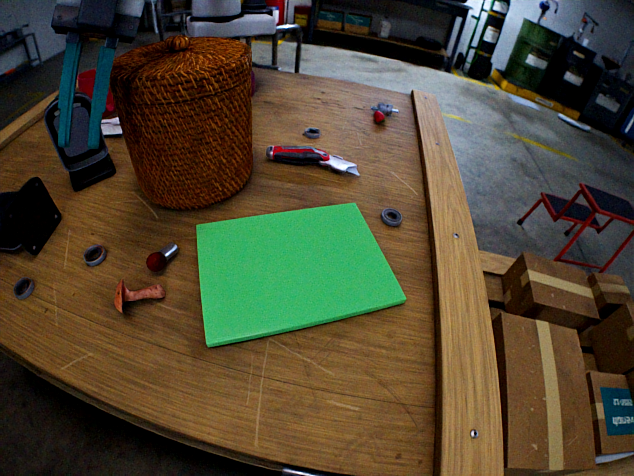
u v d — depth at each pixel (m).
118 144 0.526
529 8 3.119
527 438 0.561
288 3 3.472
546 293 0.954
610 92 3.087
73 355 0.270
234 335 0.305
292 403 0.277
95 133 0.247
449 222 0.444
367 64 3.284
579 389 0.641
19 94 2.398
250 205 0.447
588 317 0.908
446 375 0.291
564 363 0.693
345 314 0.335
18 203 0.299
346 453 0.251
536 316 0.978
